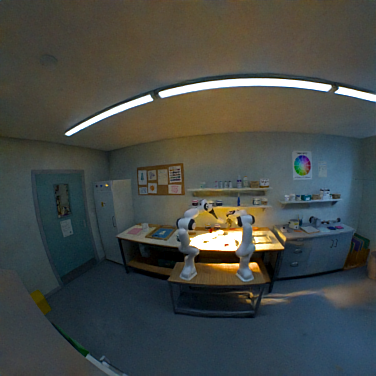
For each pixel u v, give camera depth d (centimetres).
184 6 27.7
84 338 75.7
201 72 74.1
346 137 153.9
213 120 164.0
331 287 116.3
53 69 38.7
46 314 83.7
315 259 146.8
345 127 121.0
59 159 166.0
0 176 77.2
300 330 78.9
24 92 44.1
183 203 248.2
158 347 85.6
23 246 98.9
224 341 91.2
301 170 189.0
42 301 87.0
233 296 158.3
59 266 147.4
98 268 215.5
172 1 25.1
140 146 259.4
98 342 76.8
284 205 194.3
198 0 25.1
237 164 217.7
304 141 182.0
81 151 210.2
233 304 143.5
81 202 212.4
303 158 185.8
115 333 93.8
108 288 167.6
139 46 47.0
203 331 106.9
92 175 240.3
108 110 104.4
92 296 142.6
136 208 276.4
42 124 92.6
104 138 191.2
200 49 53.4
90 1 17.5
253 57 55.8
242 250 121.4
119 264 240.1
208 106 125.9
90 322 98.8
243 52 53.2
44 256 126.7
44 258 125.9
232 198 225.4
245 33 39.8
